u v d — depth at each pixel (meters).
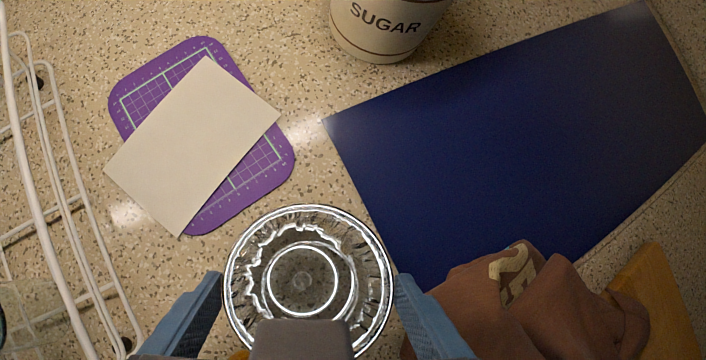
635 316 0.351
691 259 0.435
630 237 0.419
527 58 0.435
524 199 0.397
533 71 0.432
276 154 0.360
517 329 0.309
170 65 0.359
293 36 0.390
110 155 0.335
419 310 0.211
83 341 0.194
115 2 0.364
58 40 0.345
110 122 0.341
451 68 0.412
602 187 0.420
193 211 0.335
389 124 0.386
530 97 0.424
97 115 0.339
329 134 0.373
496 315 0.301
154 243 0.328
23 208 0.308
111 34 0.357
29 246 0.303
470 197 0.386
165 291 0.322
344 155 0.372
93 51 0.350
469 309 0.309
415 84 0.400
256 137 0.357
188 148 0.345
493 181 0.394
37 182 0.316
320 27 0.397
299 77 0.382
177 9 0.374
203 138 0.349
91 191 0.326
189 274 0.329
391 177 0.375
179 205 0.334
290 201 0.357
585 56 0.456
